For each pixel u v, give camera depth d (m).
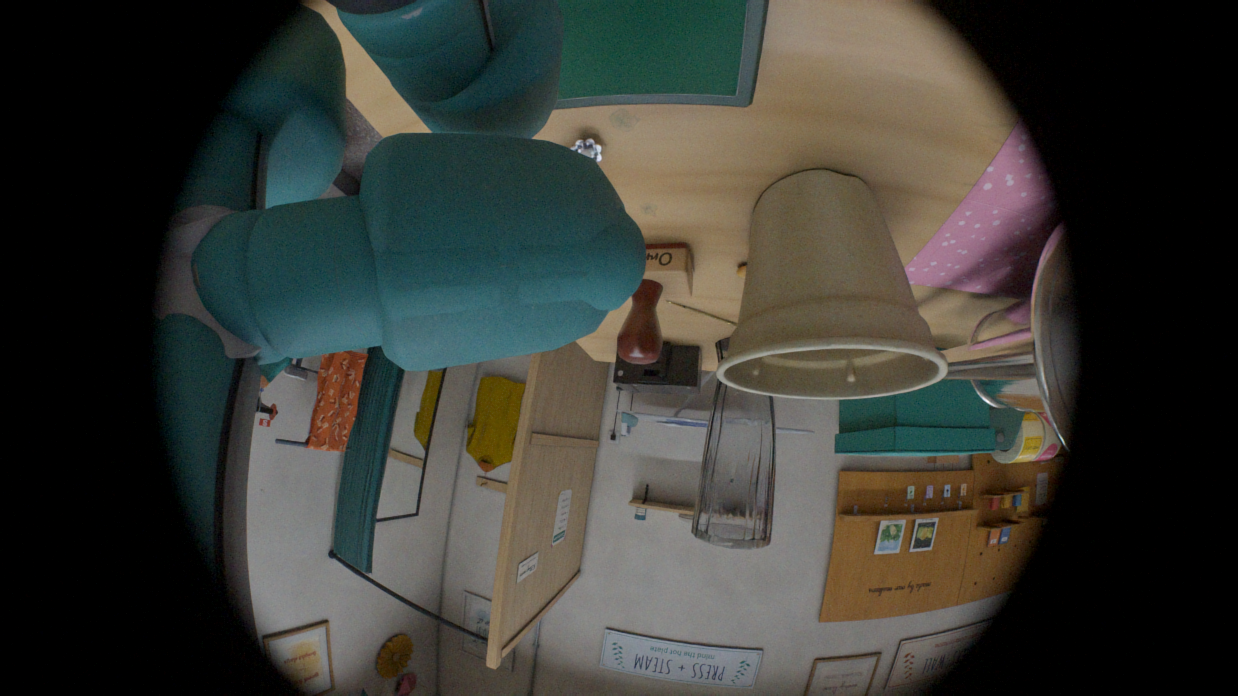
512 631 1.126
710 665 1.660
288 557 1.034
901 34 0.054
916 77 0.065
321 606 1.142
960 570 1.391
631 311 0.194
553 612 1.987
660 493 2.121
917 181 0.104
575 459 1.846
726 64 0.075
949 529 1.523
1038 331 0.074
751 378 0.160
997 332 0.128
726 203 0.151
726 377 0.144
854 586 1.601
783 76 0.084
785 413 2.107
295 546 1.089
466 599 2.104
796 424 2.069
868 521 1.717
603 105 0.099
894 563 1.575
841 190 0.109
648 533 2.054
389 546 1.719
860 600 1.556
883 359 0.132
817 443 2.000
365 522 1.286
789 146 0.111
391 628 1.596
